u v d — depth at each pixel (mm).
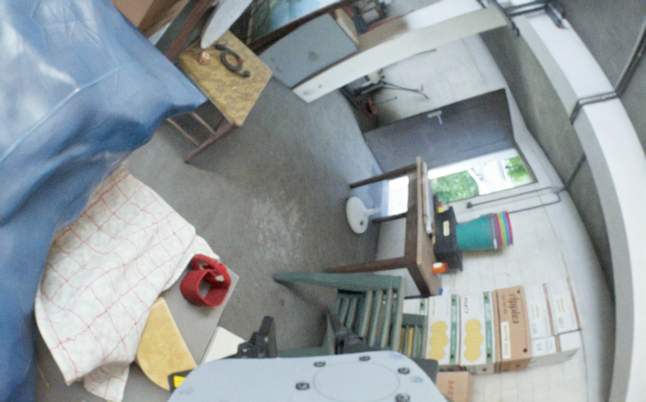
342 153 2723
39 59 93
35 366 104
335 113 2809
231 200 1401
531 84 2035
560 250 1653
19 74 80
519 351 1138
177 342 279
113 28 165
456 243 1824
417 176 2123
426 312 1710
